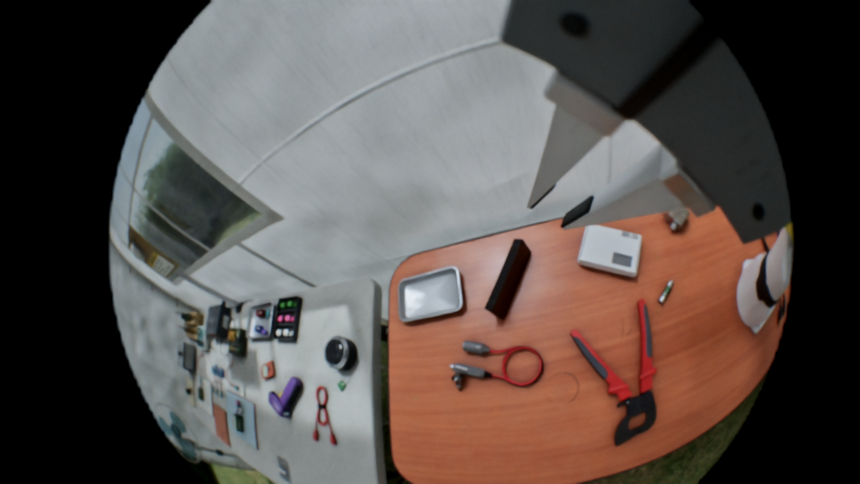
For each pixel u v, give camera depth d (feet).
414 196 1.926
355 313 2.371
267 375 2.412
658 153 0.252
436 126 1.419
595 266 1.713
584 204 0.434
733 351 0.987
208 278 3.009
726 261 1.286
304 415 2.074
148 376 2.081
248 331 2.852
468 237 2.424
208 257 2.470
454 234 2.375
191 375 3.393
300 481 1.714
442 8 0.840
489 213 2.135
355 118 1.325
